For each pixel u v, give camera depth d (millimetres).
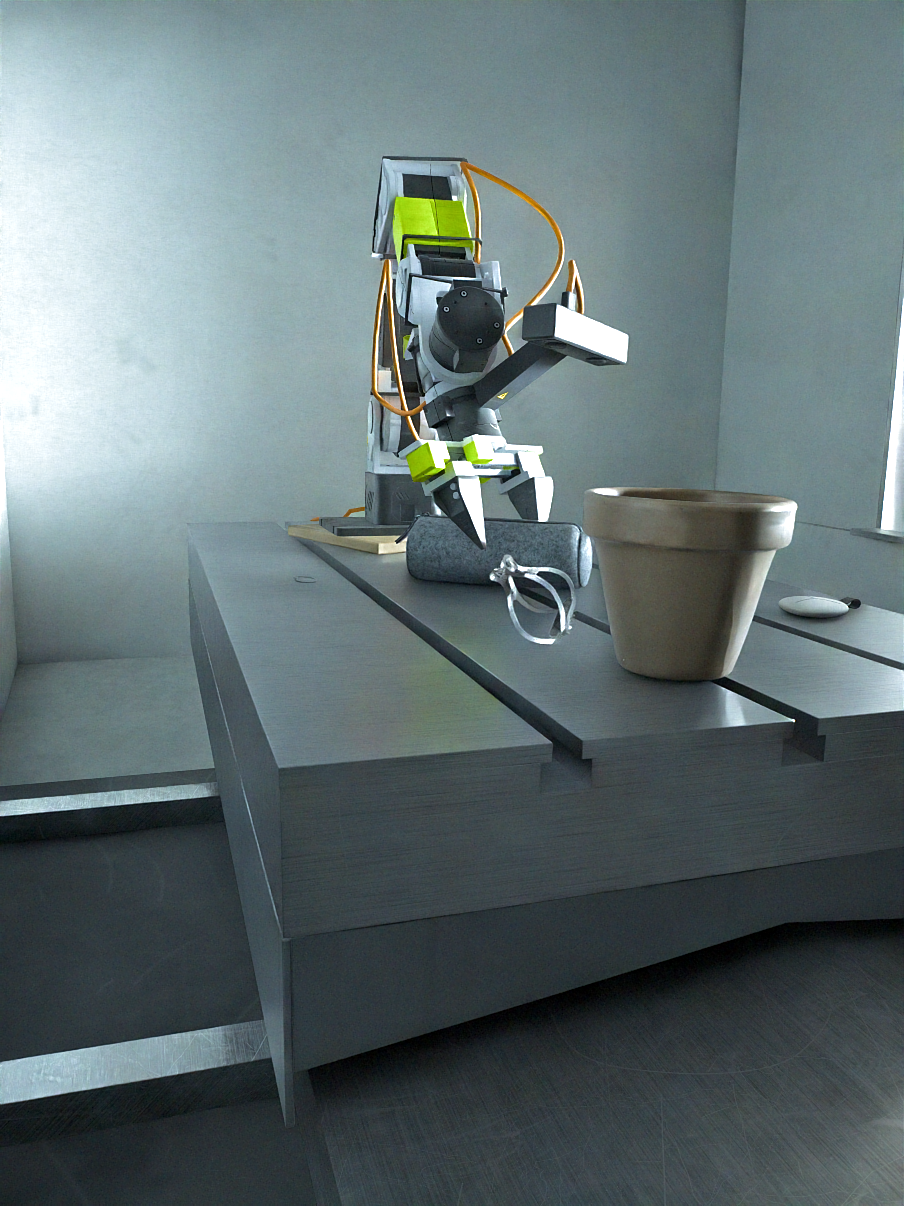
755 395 1982
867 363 1667
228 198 1717
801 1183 326
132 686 1700
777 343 1905
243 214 1730
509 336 1928
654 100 1930
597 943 431
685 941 446
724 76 1968
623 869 429
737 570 480
